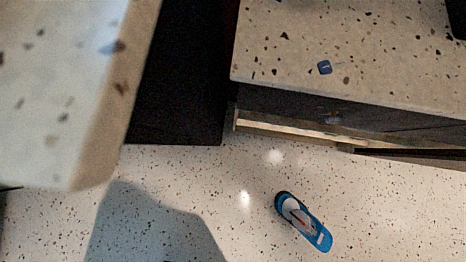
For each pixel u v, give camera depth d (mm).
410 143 542
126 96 67
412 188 980
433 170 1013
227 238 862
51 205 845
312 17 172
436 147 474
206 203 892
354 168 985
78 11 60
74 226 831
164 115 124
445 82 164
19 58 55
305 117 310
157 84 107
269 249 862
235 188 918
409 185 983
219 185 917
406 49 170
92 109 53
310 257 866
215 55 324
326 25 171
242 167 946
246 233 872
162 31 105
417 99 158
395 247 903
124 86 65
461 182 1007
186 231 857
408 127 268
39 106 52
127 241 831
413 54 170
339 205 933
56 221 831
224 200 901
